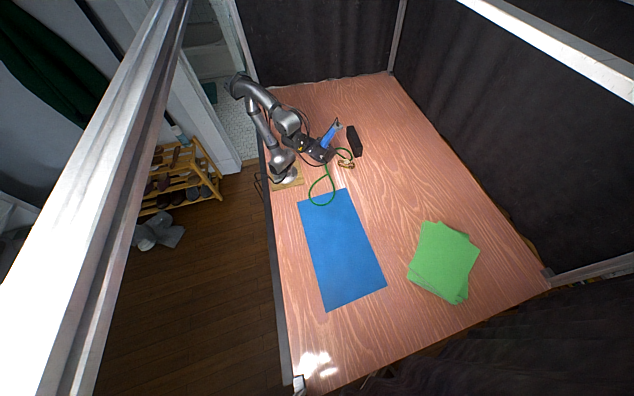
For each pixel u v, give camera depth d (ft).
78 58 3.705
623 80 0.713
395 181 3.595
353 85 5.177
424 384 1.528
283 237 2.969
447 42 3.686
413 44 4.607
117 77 0.674
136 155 0.575
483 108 3.278
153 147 0.626
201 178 5.689
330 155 3.146
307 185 3.476
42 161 4.891
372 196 3.408
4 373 0.299
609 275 2.994
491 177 3.425
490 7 1.073
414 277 2.606
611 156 2.095
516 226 3.186
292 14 4.067
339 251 2.883
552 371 1.038
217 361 4.316
